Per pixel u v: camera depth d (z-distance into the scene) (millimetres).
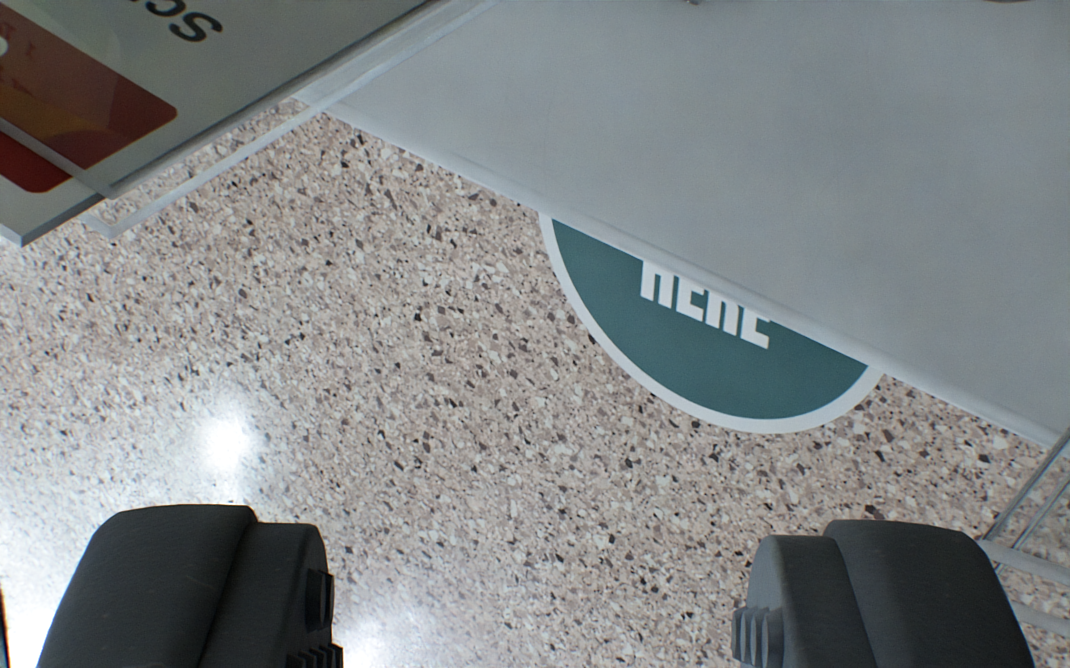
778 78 495
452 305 1725
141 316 2000
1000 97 462
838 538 98
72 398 2143
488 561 1861
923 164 483
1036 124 460
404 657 2011
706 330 1567
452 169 581
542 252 1633
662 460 1665
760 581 102
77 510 2245
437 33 392
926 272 497
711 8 497
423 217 1695
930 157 480
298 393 1909
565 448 1727
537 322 1674
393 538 1929
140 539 96
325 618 101
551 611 1842
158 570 92
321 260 1799
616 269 1593
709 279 541
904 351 512
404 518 1905
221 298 1910
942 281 495
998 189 474
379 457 1883
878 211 497
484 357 1733
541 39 534
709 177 523
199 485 2080
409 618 1975
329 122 1708
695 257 538
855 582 93
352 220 1749
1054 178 464
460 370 1759
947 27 461
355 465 1910
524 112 550
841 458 1549
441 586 1921
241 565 94
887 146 486
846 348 525
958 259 490
